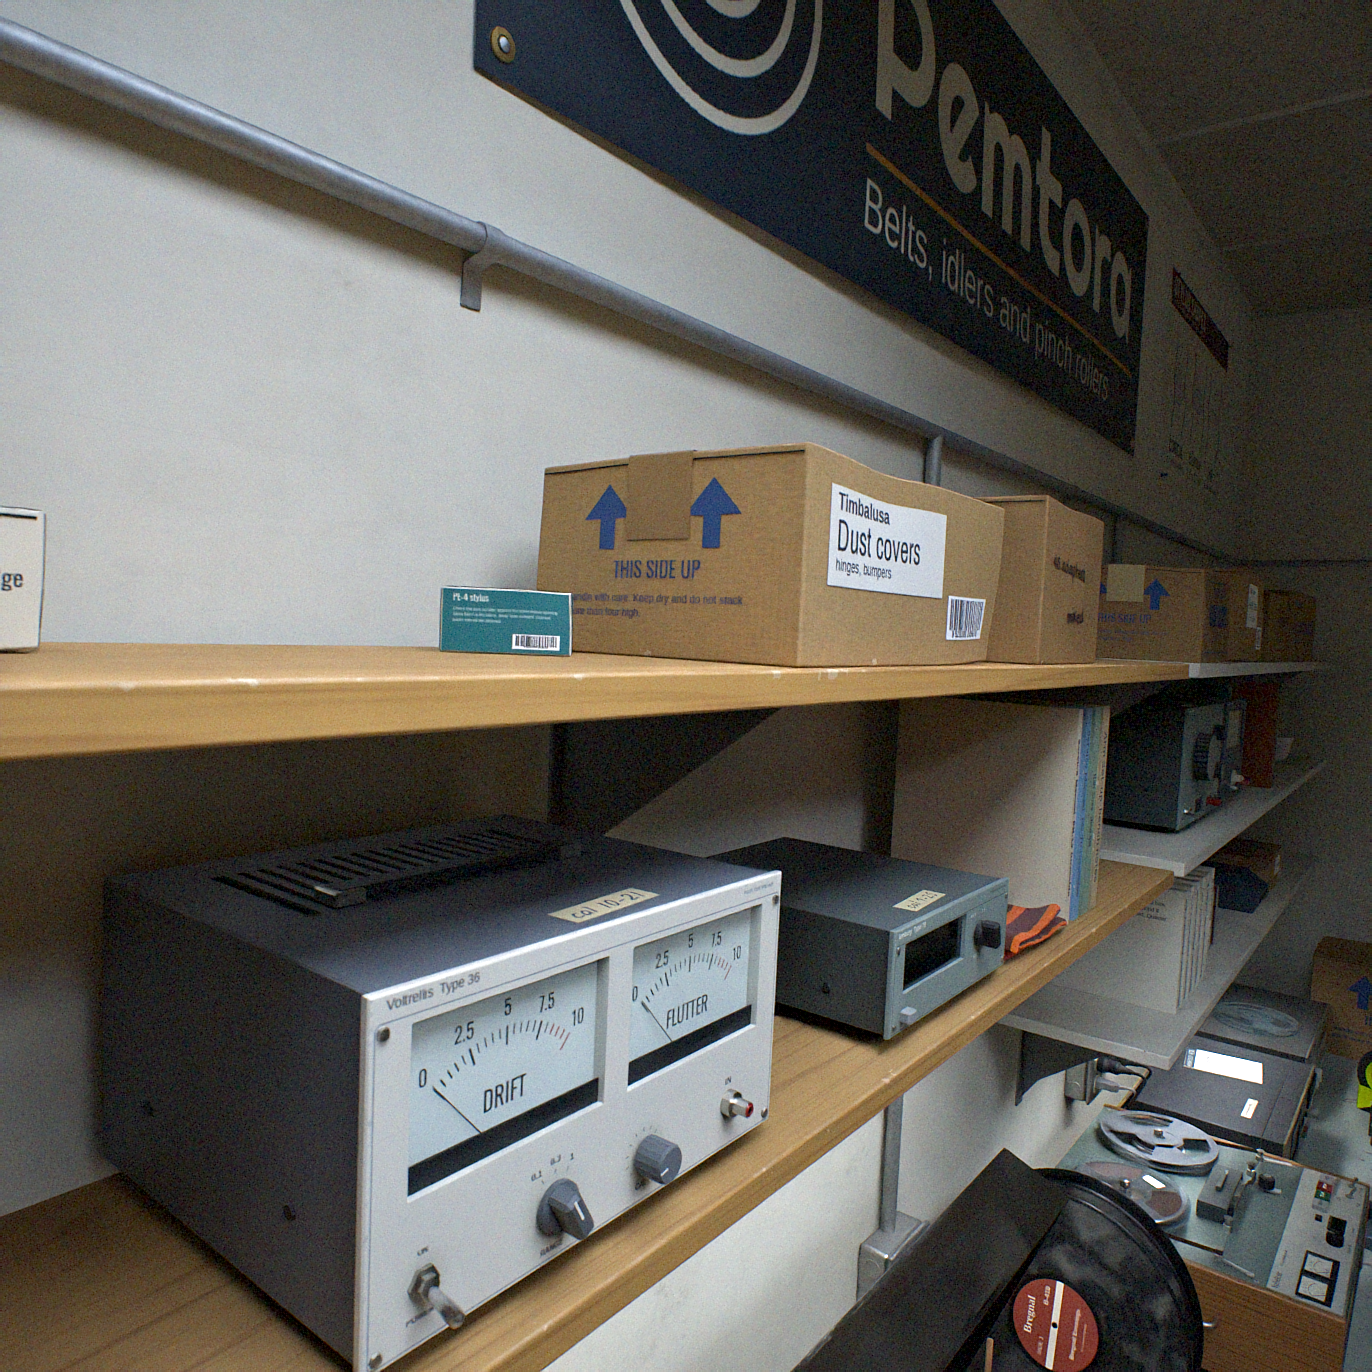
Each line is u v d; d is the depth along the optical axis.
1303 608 2.198
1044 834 1.001
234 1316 0.394
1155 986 1.489
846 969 0.687
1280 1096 1.918
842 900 0.737
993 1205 1.268
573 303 0.730
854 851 0.904
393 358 0.614
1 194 0.446
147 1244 0.436
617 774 0.680
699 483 0.574
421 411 0.632
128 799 0.509
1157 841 1.442
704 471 0.571
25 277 0.456
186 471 0.520
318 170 0.542
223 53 0.519
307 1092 0.368
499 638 0.540
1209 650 1.391
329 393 0.581
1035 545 0.828
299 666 0.350
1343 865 2.671
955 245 1.208
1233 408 2.662
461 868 0.498
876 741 1.157
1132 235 1.807
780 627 0.543
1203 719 1.558
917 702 1.083
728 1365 1.001
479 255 0.641
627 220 0.768
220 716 0.276
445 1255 0.373
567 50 0.701
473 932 0.418
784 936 0.718
